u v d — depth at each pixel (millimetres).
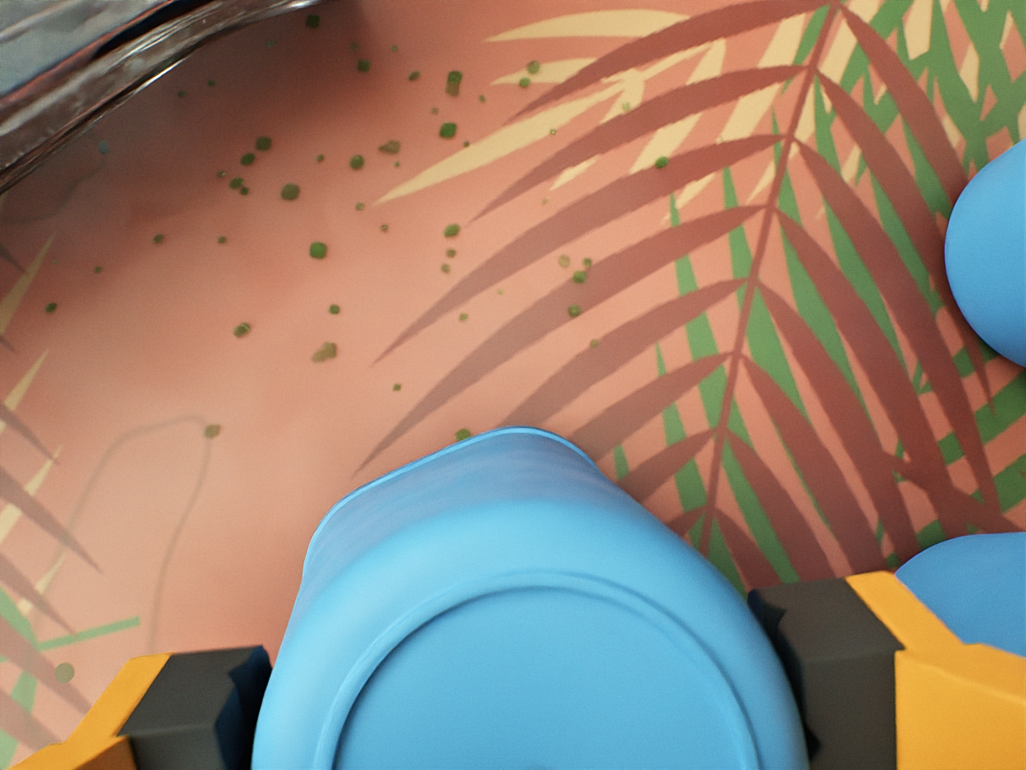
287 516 169
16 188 173
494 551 73
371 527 95
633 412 174
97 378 170
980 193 164
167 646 166
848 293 179
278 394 172
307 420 171
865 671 76
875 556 174
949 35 185
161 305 172
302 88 178
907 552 174
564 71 181
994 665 71
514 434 158
